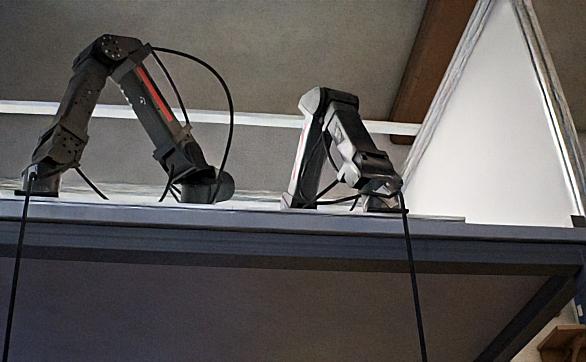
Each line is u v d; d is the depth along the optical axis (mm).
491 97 1809
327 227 1207
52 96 3363
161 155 1495
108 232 1152
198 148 1506
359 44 3205
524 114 1630
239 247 1174
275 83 3383
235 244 1176
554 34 3185
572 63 3341
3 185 2317
